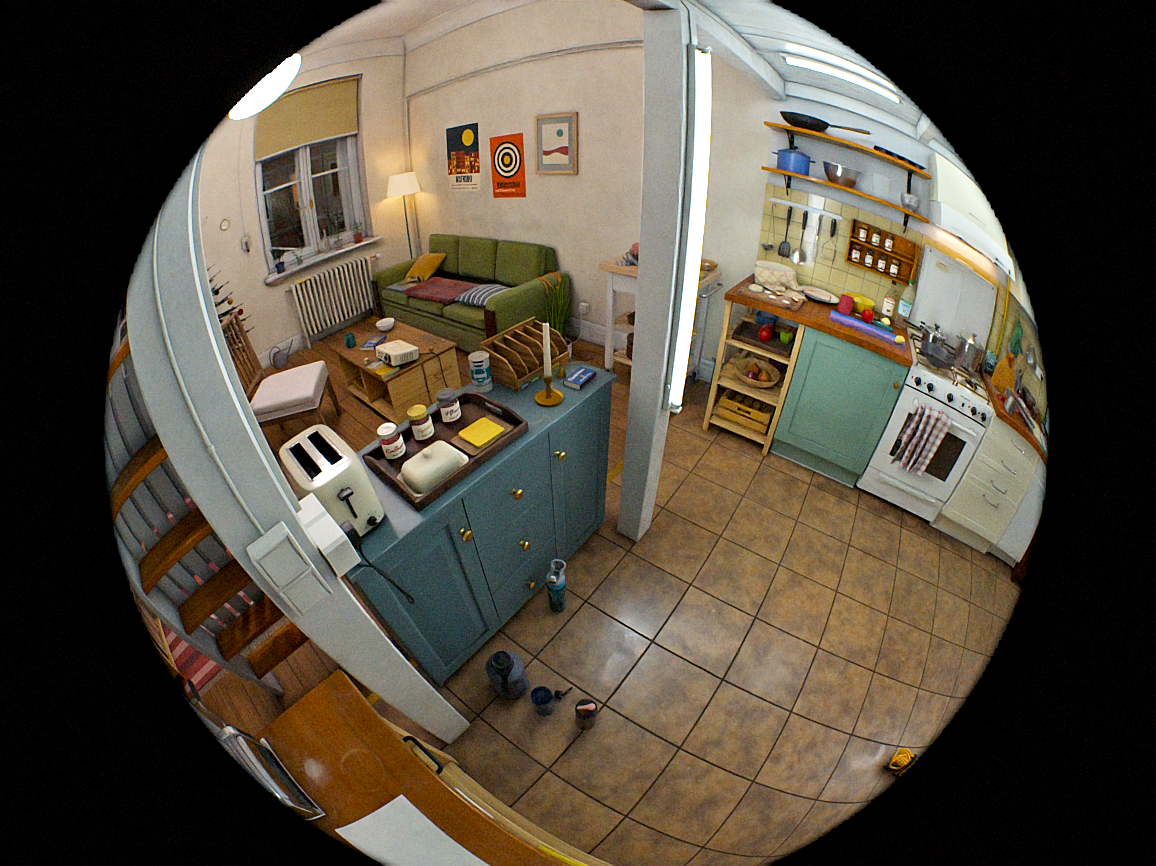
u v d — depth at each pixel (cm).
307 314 360.6
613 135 242.9
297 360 351.9
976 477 146.7
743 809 89.8
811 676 130.3
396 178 352.0
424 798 42.6
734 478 223.9
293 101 226.5
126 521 46.8
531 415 126.2
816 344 186.0
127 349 32.6
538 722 124.9
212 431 34.4
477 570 121.9
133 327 20.1
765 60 120.1
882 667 124.8
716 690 132.2
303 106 241.5
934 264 156.1
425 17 208.2
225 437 36.2
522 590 152.0
